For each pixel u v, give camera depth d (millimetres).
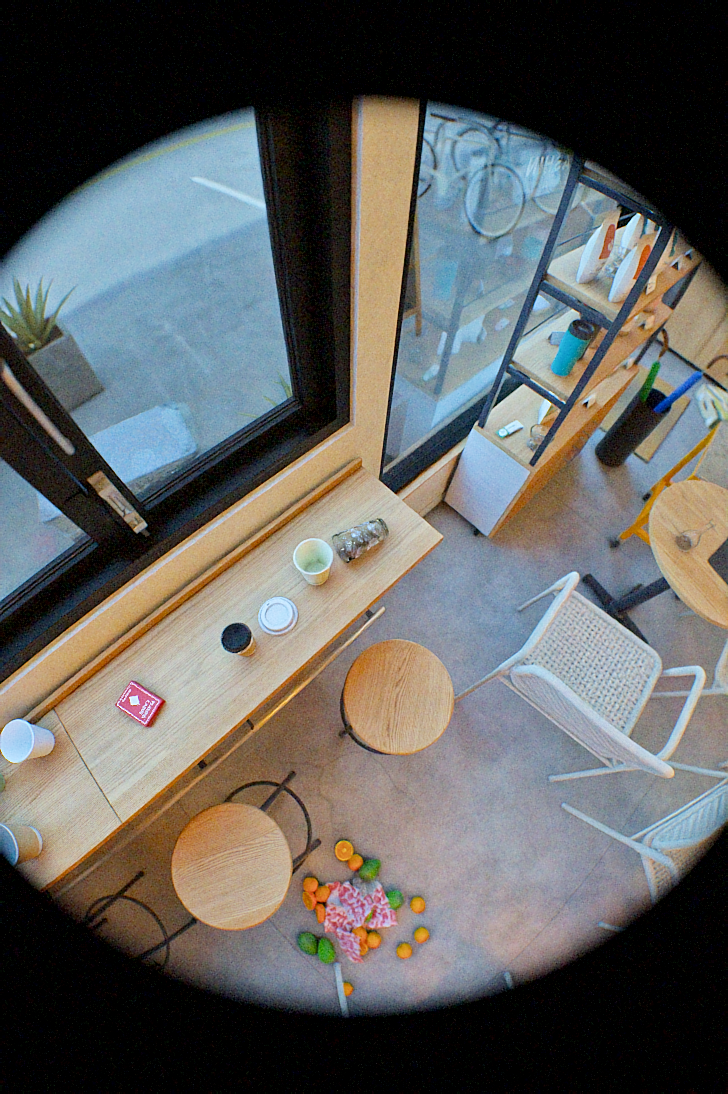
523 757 1676
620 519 2189
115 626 887
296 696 1776
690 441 2464
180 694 876
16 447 532
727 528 1318
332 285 683
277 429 944
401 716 1139
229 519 927
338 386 904
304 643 929
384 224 630
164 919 1380
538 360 1310
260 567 1008
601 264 958
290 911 1420
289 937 1376
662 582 1568
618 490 2274
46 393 514
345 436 1038
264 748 1683
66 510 673
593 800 1594
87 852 729
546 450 1561
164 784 796
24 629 753
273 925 1394
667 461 2381
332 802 1599
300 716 1741
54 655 792
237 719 857
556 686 1039
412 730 1123
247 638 826
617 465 2324
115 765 808
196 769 1639
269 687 887
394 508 1087
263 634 937
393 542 1043
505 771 1652
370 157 513
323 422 984
